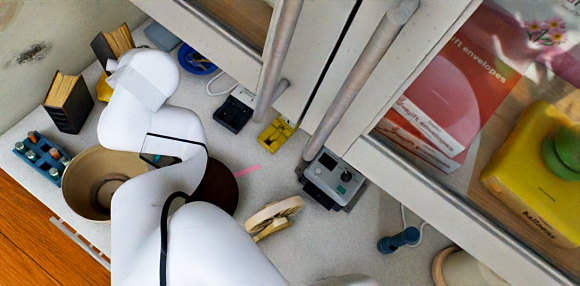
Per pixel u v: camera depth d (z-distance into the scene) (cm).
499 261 40.9
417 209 43.1
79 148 96.4
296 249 96.2
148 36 111.4
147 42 111.4
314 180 97.8
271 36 37.1
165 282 38.0
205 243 38.6
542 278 38.7
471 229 39.9
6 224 164.8
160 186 49.3
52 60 93.3
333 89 37.2
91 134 98.3
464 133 40.1
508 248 38.5
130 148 60.2
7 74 84.8
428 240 103.2
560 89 53.1
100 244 88.9
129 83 57.4
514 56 45.6
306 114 42.8
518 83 52.2
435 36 26.9
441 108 40.8
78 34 95.1
